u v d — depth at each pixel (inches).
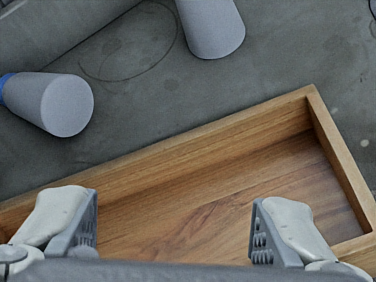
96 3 24.83
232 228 17.70
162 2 25.62
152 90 22.81
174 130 21.33
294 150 18.75
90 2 24.65
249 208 17.94
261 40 22.50
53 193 5.00
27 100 21.44
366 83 19.86
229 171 19.07
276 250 4.33
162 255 17.92
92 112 23.16
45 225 4.34
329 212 16.98
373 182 17.75
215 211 18.28
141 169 18.90
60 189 5.10
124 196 19.76
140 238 18.57
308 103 17.98
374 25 21.17
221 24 21.49
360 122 19.07
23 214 19.44
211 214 18.26
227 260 17.09
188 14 21.15
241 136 18.68
